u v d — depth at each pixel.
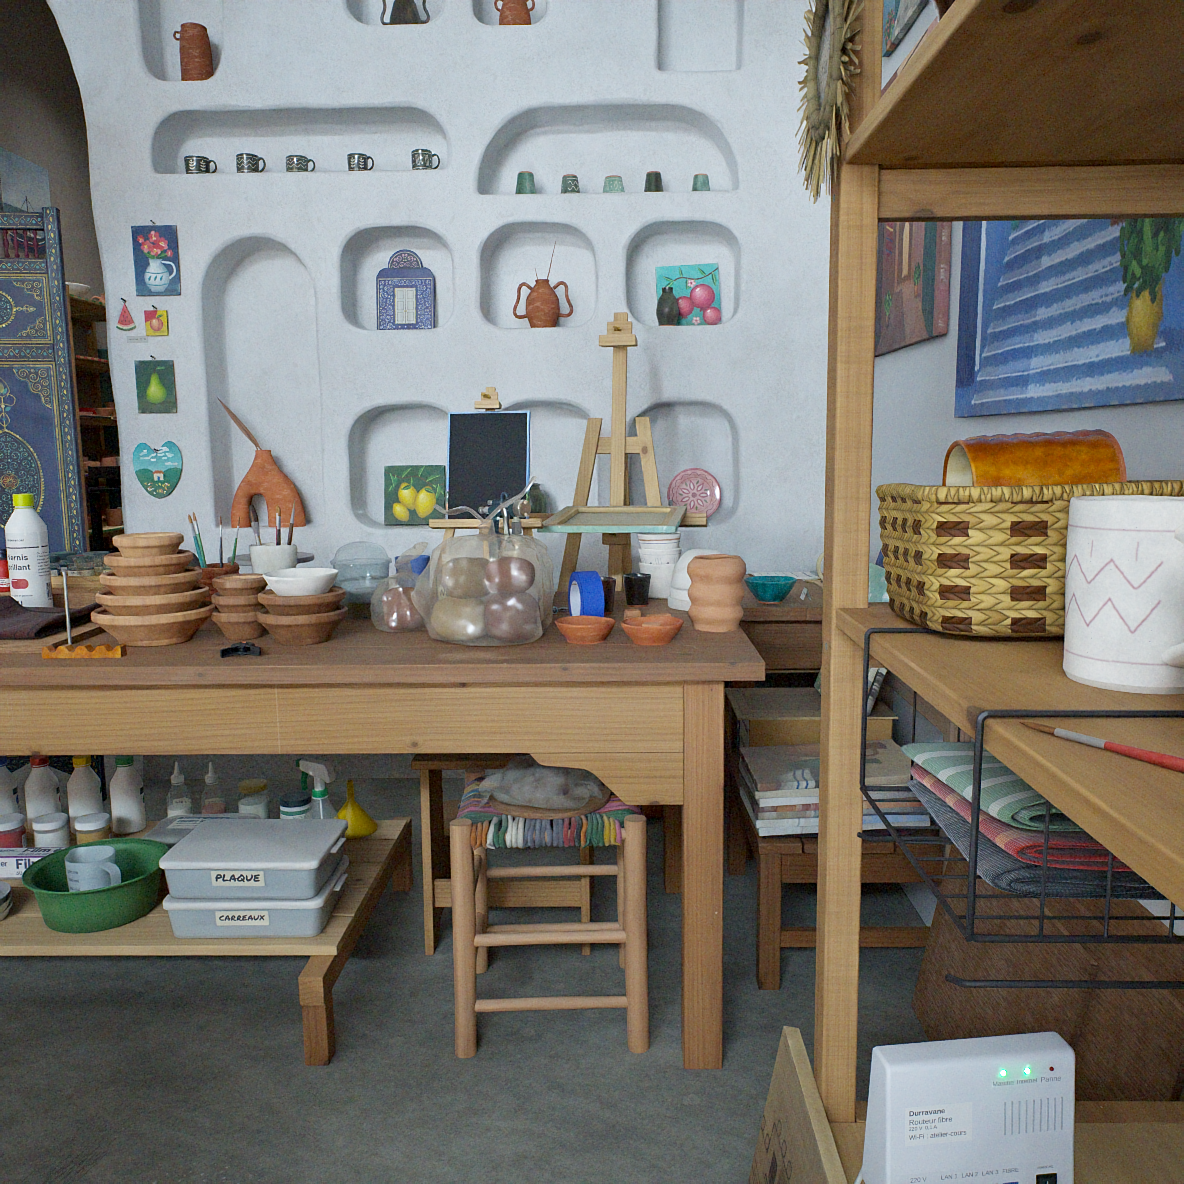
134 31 3.161
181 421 3.325
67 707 1.771
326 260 3.244
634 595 2.280
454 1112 1.724
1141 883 0.590
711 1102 1.742
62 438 3.112
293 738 1.770
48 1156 1.627
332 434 3.319
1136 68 0.657
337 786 3.396
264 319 3.440
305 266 3.262
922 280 2.285
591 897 2.374
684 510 2.714
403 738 1.766
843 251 0.888
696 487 3.460
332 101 3.177
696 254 3.382
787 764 2.167
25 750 1.783
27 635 1.878
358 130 3.350
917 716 2.427
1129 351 1.349
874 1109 0.884
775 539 3.339
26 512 2.204
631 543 3.349
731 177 3.335
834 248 0.907
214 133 3.360
